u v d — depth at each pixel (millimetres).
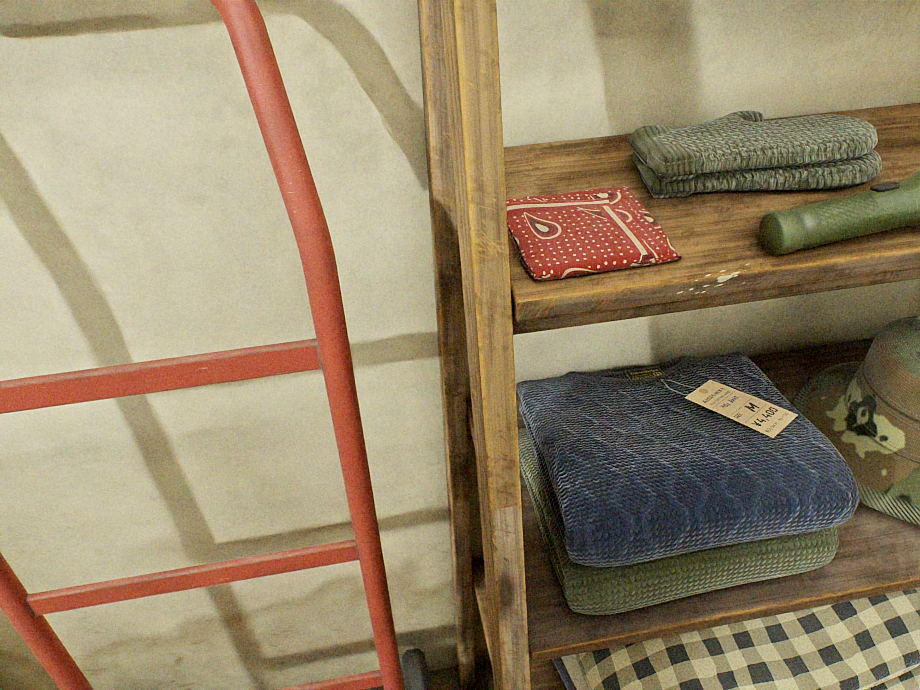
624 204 567
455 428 844
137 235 664
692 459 623
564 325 532
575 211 561
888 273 557
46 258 662
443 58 581
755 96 689
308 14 575
